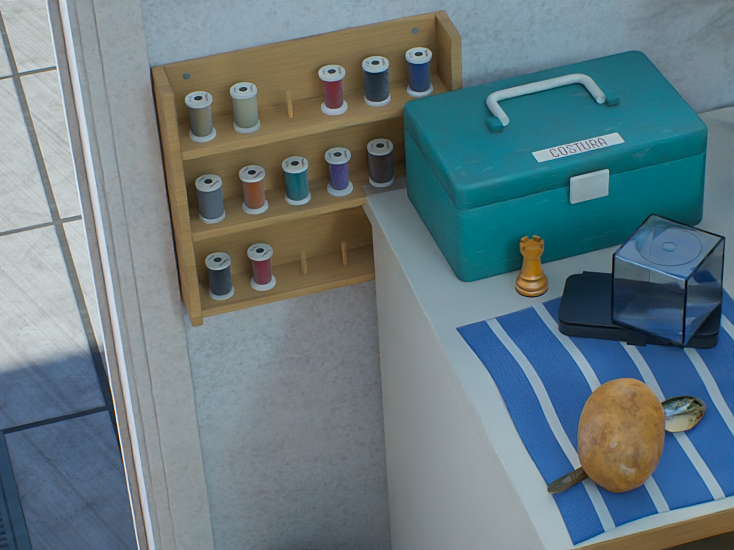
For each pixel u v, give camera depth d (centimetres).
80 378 302.9
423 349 195.8
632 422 166.5
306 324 220.7
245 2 194.9
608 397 168.4
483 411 178.2
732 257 194.4
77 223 335.4
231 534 236.0
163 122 195.0
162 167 201.7
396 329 206.5
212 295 209.5
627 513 166.9
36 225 335.8
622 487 166.1
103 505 280.6
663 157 192.0
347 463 234.8
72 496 282.3
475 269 192.3
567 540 164.9
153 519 230.8
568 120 194.4
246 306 209.4
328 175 208.9
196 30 195.2
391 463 224.9
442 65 202.6
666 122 193.3
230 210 204.9
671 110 194.9
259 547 238.6
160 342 214.6
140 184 202.1
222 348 219.2
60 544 274.8
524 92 197.8
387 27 200.4
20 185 345.3
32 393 300.7
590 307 186.2
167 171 200.8
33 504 281.4
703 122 193.1
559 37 208.3
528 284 190.4
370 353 225.9
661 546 166.8
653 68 201.2
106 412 296.3
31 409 297.8
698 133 191.8
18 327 313.6
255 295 209.6
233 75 198.4
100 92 195.1
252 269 213.1
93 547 274.0
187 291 206.4
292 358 223.0
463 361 183.9
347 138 206.9
